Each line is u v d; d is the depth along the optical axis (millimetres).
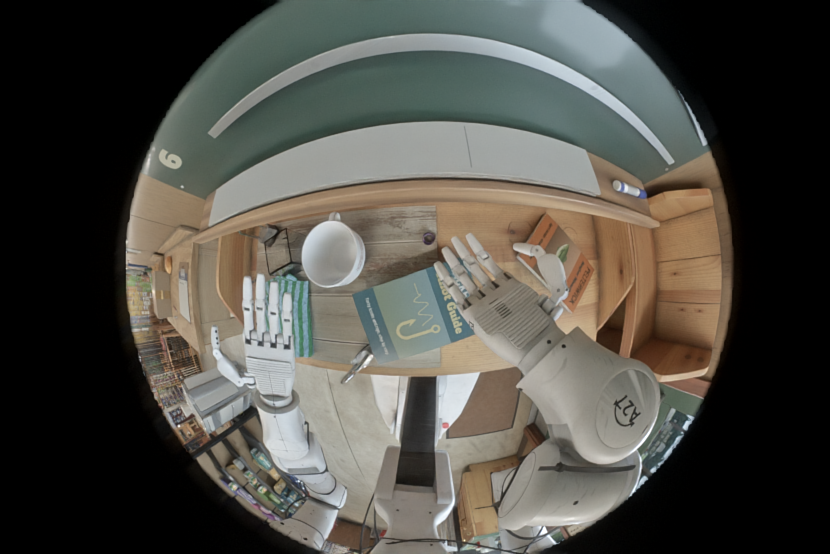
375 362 351
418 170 152
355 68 84
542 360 103
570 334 104
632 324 267
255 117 89
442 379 659
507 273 211
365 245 367
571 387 75
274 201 157
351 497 934
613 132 109
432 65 91
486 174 153
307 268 288
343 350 352
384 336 300
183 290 252
